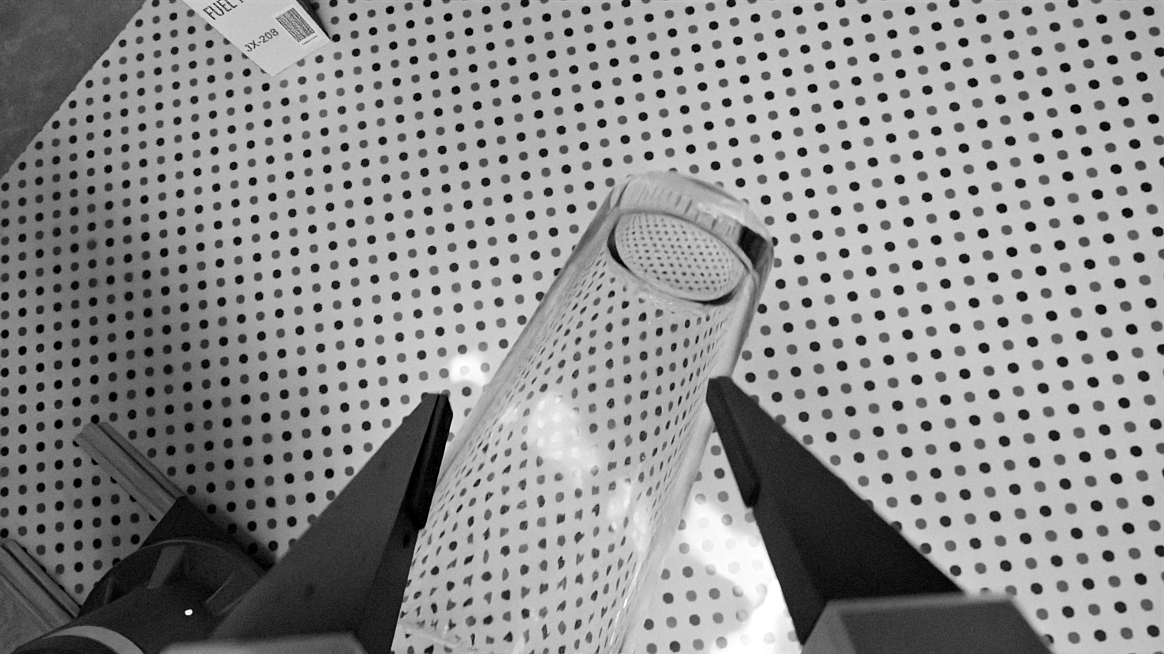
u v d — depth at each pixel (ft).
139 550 1.381
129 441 1.543
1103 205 1.366
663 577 1.367
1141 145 1.373
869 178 1.428
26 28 4.747
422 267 1.518
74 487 1.544
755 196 1.452
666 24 1.529
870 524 0.260
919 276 1.389
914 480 1.337
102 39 4.660
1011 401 1.336
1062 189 1.380
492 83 1.560
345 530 0.271
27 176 1.672
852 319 1.393
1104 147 1.381
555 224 1.496
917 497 1.332
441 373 1.479
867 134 1.442
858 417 1.365
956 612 0.213
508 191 1.519
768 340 1.407
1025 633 0.205
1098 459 1.303
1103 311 1.339
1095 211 1.366
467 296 1.497
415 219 1.536
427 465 0.318
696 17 1.523
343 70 1.609
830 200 1.432
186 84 1.654
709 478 1.383
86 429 1.488
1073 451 1.310
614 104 1.518
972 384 1.349
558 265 1.482
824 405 1.376
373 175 1.563
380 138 1.574
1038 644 0.201
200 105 1.642
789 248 1.428
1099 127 1.388
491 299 1.489
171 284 1.585
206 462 1.515
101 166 1.651
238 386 1.531
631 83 1.520
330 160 1.581
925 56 1.450
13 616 4.160
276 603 0.237
